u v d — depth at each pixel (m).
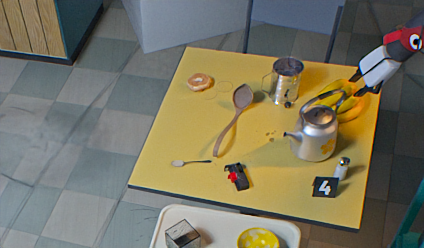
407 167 2.790
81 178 3.013
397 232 2.363
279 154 1.964
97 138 3.162
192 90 2.173
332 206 1.817
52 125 3.265
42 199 2.965
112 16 3.773
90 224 2.836
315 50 3.343
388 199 2.700
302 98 2.099
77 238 2.798
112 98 3.329
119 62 3.502
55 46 3.341
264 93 2.138
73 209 2.903
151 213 2.827
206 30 3.476
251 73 2.208
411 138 2.888
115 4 3.844
